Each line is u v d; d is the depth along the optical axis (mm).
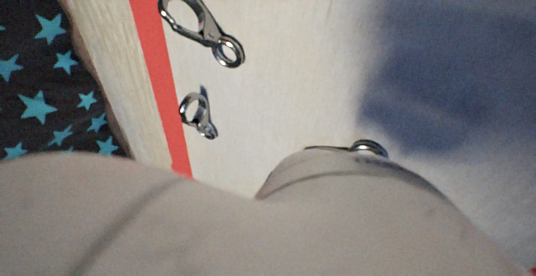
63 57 391
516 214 193
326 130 240
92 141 492
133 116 435
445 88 170
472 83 160
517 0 130
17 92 362
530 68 143
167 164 476
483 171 188
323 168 87
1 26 311
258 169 333
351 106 213
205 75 283
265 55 228
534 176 172
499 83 154
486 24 142
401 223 53
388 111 199
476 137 177
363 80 195
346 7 173
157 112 385
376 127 212
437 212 62
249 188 372
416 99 183
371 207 59
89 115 443
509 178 181
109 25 322
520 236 201
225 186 407
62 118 404
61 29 358
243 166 348
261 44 223
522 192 182
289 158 140
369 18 169
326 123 236
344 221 52
